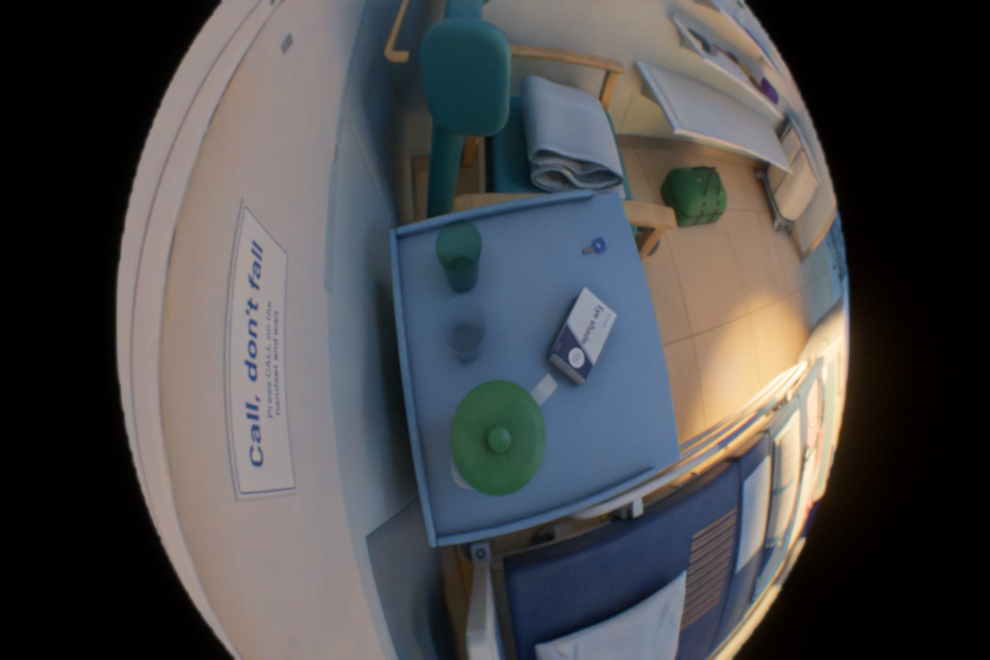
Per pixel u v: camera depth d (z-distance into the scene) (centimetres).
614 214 61.3
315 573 24.3
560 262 58.9
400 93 118.7
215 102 8.9
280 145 29.3
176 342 12.3
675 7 74.5
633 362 54.5
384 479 55.5
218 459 15.3
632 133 158.6
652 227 85.4
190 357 13.9
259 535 17.6
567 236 60.1
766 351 138.8
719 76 103.8
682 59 103.3
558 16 93.8
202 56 5.2
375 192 77.7
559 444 51.8
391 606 40.4
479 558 81.2
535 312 56.9
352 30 55.4
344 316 49.3
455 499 50.0
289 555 21.1
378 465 53.9
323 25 37.6
